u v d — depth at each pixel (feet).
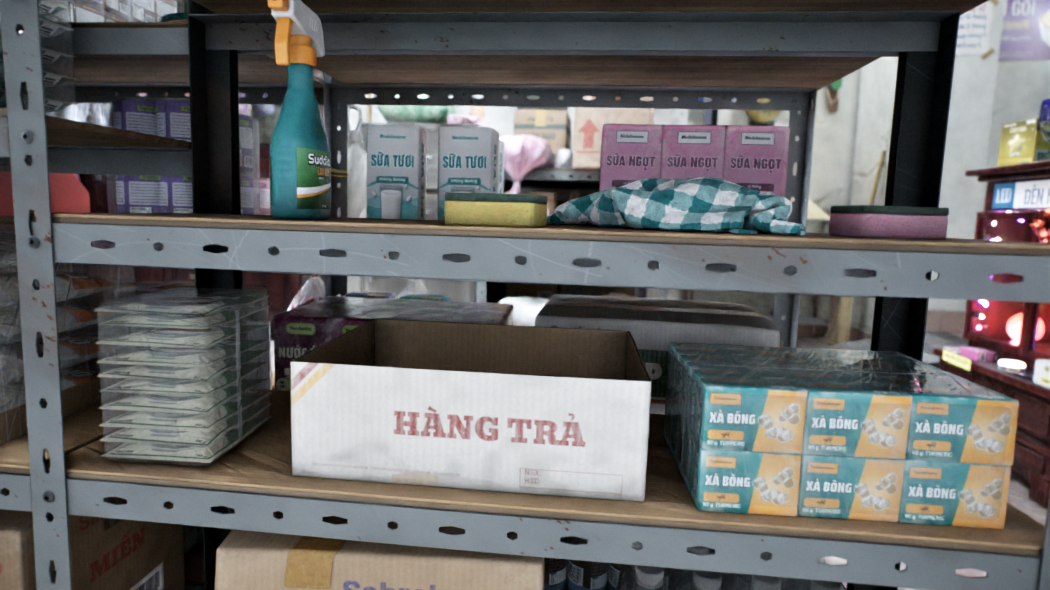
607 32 2.788
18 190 2.024
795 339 4.246
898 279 1.766
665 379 3.349
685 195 2.181
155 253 2.005
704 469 1.960
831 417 1.907
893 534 1.858
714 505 1.969
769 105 4.195
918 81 2.678
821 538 1.882
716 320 3.418
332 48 2.931
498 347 2.909
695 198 2.179
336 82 4.508
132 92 4.677
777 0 2.459
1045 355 5.866
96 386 2.829
